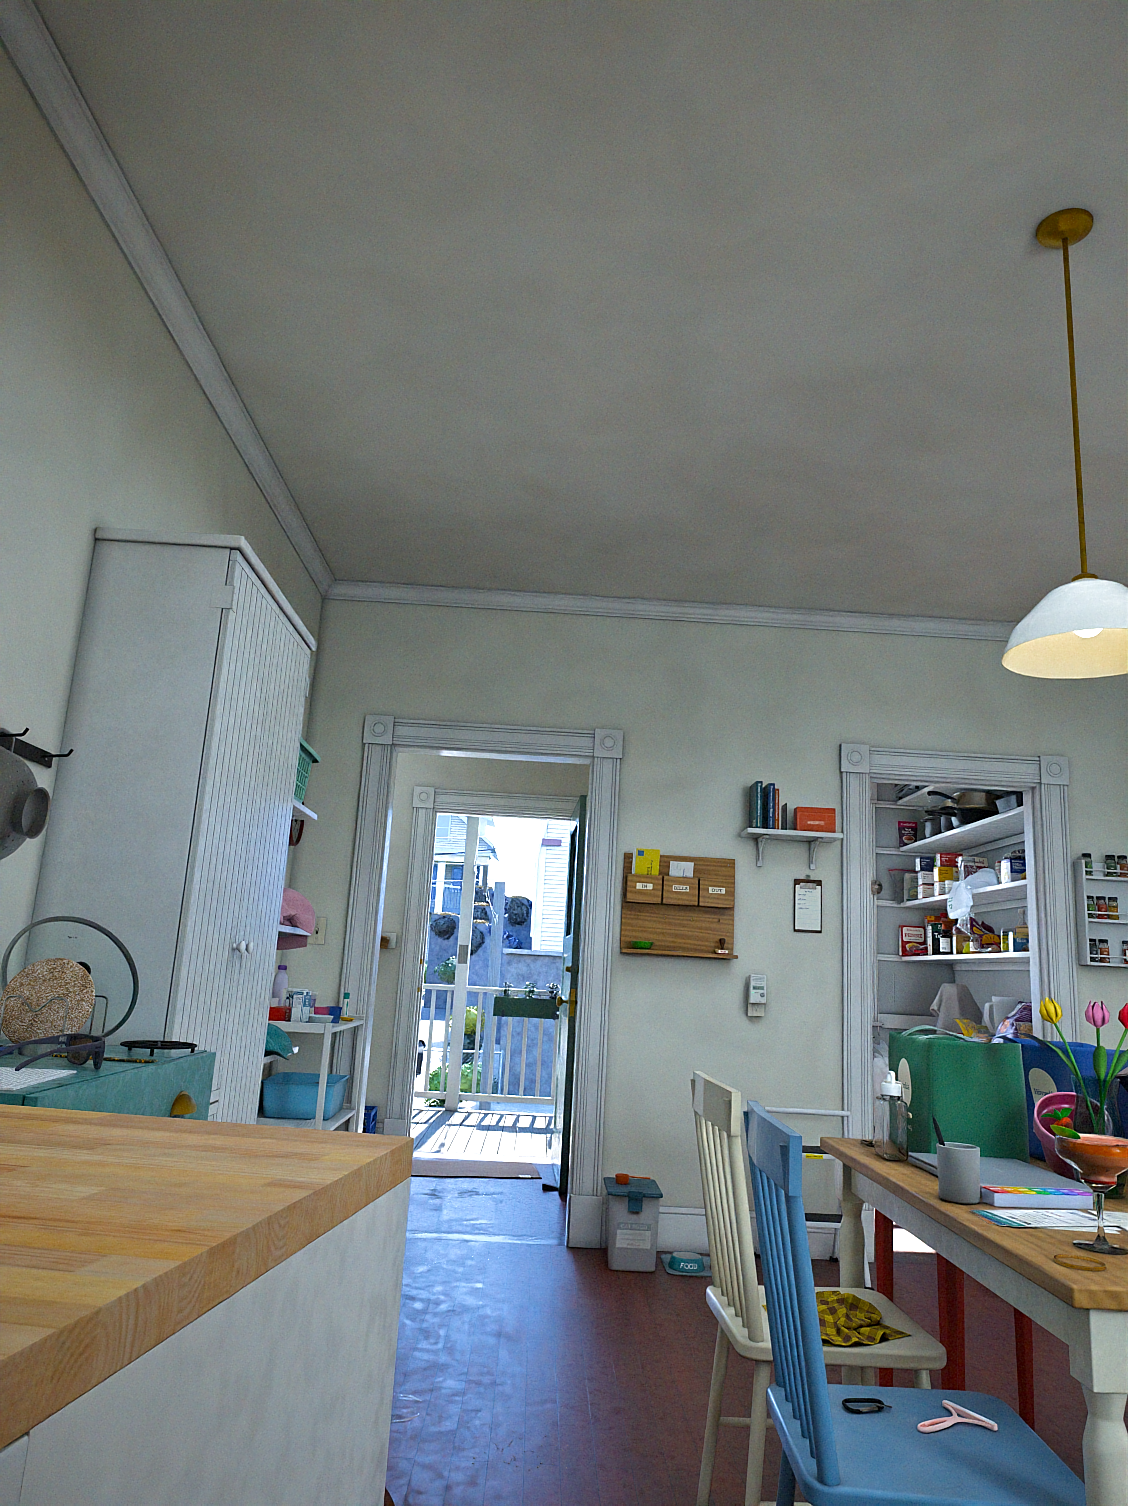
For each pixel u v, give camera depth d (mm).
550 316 2771
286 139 2221
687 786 4675
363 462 3640
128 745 2342
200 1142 956
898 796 6503
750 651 4825
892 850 6509
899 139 2131
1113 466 3382
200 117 2175
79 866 2279
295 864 4543
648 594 4744
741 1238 1943
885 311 2674
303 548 4312
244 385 3190
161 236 2544
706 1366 2997
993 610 4704
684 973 4494
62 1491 479
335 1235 831
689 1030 4442
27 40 1968
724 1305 2113
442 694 4733
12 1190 731
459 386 3129
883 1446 1501
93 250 2350
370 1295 924
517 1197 5081
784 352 2871
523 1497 2195
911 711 4786
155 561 2440
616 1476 2309
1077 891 4602
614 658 4797
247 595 2546
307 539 4285
